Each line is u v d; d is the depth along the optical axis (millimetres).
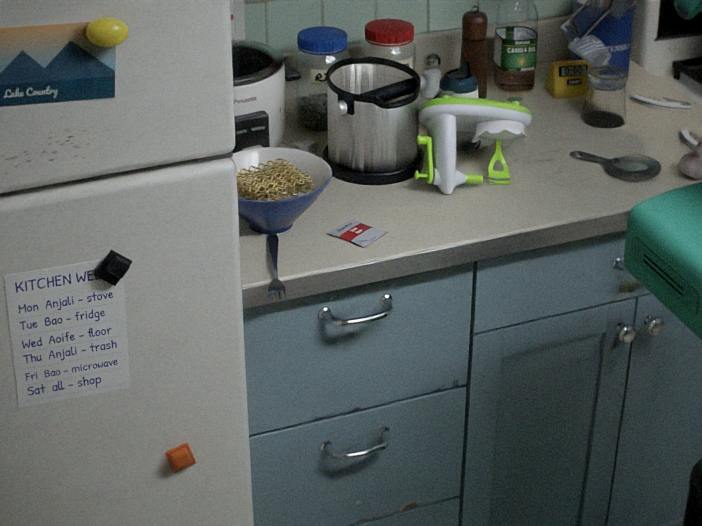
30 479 1751
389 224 2054
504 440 2284
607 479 2425
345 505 2202
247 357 1988
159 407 1776
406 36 2329
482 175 2204
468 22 2405
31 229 1585
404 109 2134
